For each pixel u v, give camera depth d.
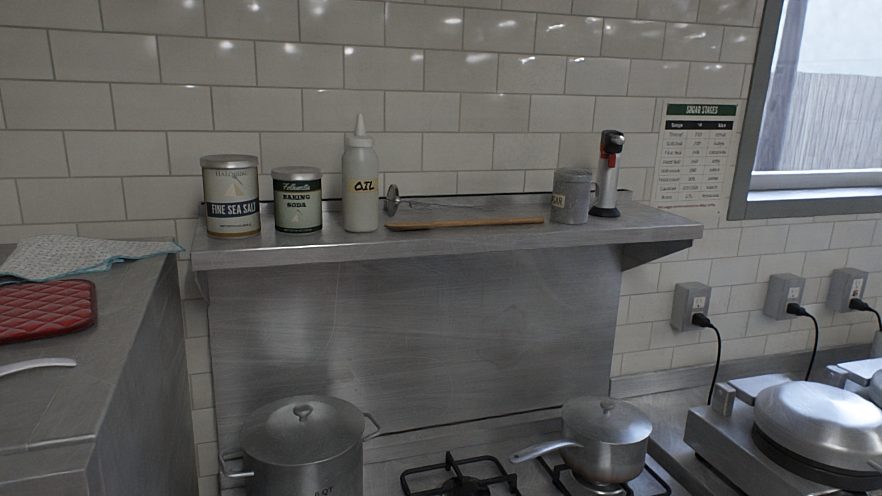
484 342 1.299
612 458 1.130
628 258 1.333
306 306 1.148
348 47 1.076
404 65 1.117
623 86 1.275
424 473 1.225
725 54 1.333
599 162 1.133
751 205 1.470
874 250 1.664
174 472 0.892
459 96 1.167
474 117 1.189
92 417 0.504
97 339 0.648
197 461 1.208
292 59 1.052
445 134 1.179
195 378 1.157
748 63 1.361
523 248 1.004
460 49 1.142
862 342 1.740
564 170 1.059
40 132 0.965
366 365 1.224
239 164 0.873
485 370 1.321
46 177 0.986
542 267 1.293
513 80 1.193
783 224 1.532
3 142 0.953
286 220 0.926
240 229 0.900
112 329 0.674
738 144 1.414
